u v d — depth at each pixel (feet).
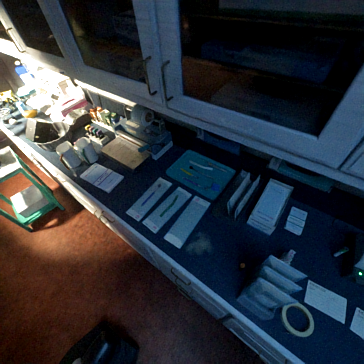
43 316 4.885
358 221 2.722
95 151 4.057
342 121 1.249
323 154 1.462
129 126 4.148
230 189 3.343
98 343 3.541
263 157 3.084
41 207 6.357
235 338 4.328
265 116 1.734
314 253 2.638
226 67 1.637
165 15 1.508
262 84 2.007
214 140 3.197
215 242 2.840
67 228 6.385
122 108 4.608
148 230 3.042
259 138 1.714
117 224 4.051
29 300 5.138
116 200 3.449
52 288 5.277
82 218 6.577
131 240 4.424
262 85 1.994
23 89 5.972
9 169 5.048
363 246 2.267
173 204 3.261
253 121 1.641
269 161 3.054
